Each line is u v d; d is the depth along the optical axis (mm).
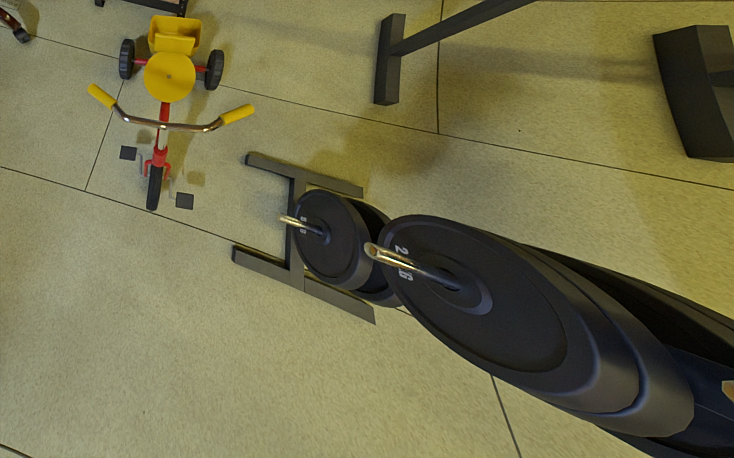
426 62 1003
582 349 332
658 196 876
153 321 764
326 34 1052
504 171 889
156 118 953
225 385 729
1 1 1128
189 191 869
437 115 944
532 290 359
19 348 757
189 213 847
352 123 937
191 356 743
